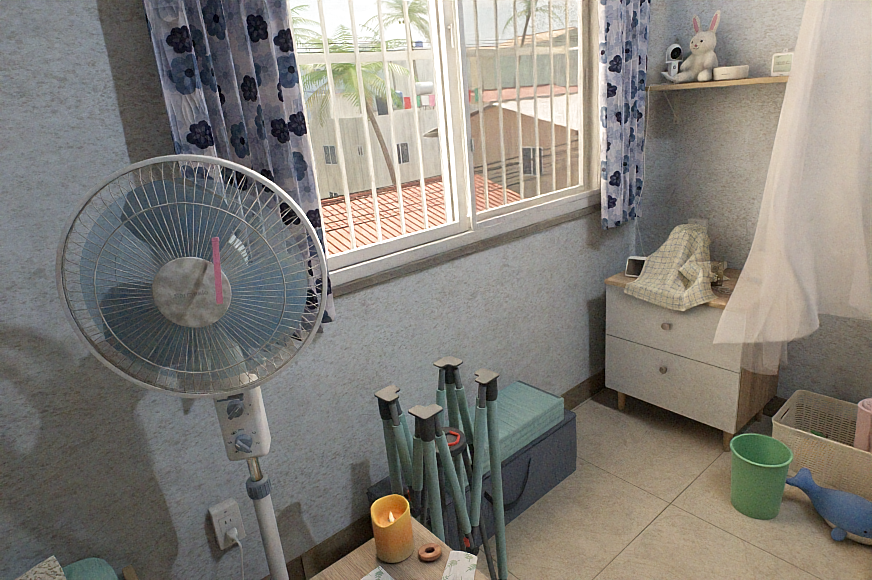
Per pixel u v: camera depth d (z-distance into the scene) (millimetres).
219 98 1198
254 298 1017
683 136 2321
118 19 1159
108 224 1219
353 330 1691
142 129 1226
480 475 1397
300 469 1663
